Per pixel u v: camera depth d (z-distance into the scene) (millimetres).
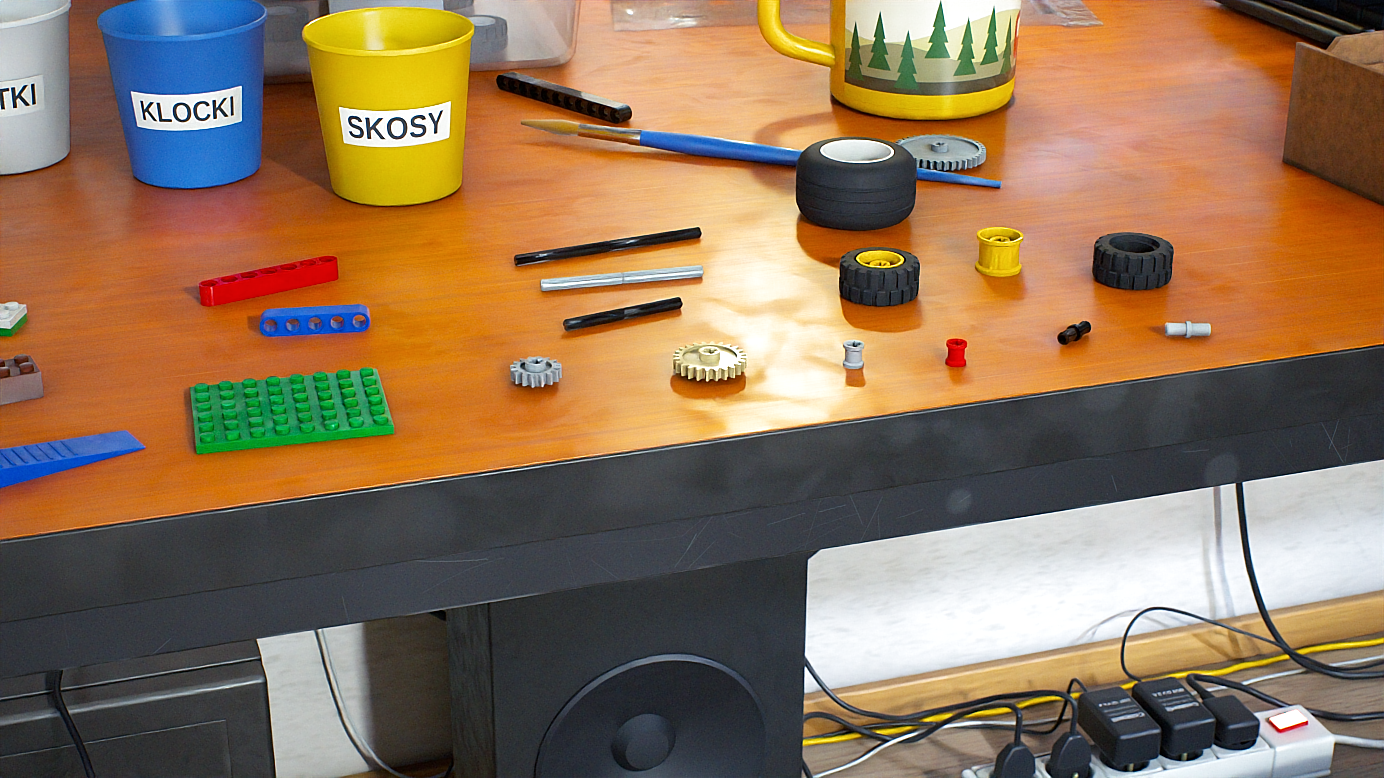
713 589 1491
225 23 963
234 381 749
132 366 761
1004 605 1897
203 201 920
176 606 708
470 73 1099
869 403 734
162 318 801
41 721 1036
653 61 1119
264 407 722
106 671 1069
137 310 809
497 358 768
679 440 707
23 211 909
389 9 941
